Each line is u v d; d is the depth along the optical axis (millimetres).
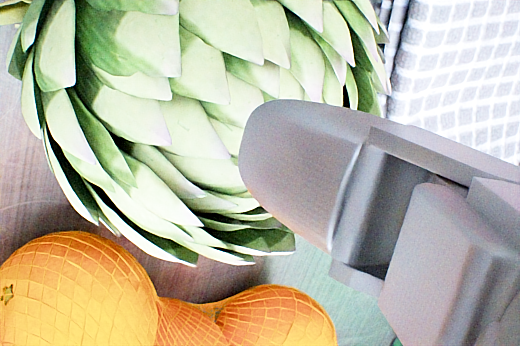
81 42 182
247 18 169
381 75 193
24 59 215
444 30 300
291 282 458
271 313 394
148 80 167
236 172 181
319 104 131
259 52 166
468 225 86
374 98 214
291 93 180
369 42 188
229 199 191
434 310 88
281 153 126
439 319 86
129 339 292
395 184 117
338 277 119
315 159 120
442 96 329
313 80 181
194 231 183
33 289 284
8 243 323
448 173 104
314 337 393
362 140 116
